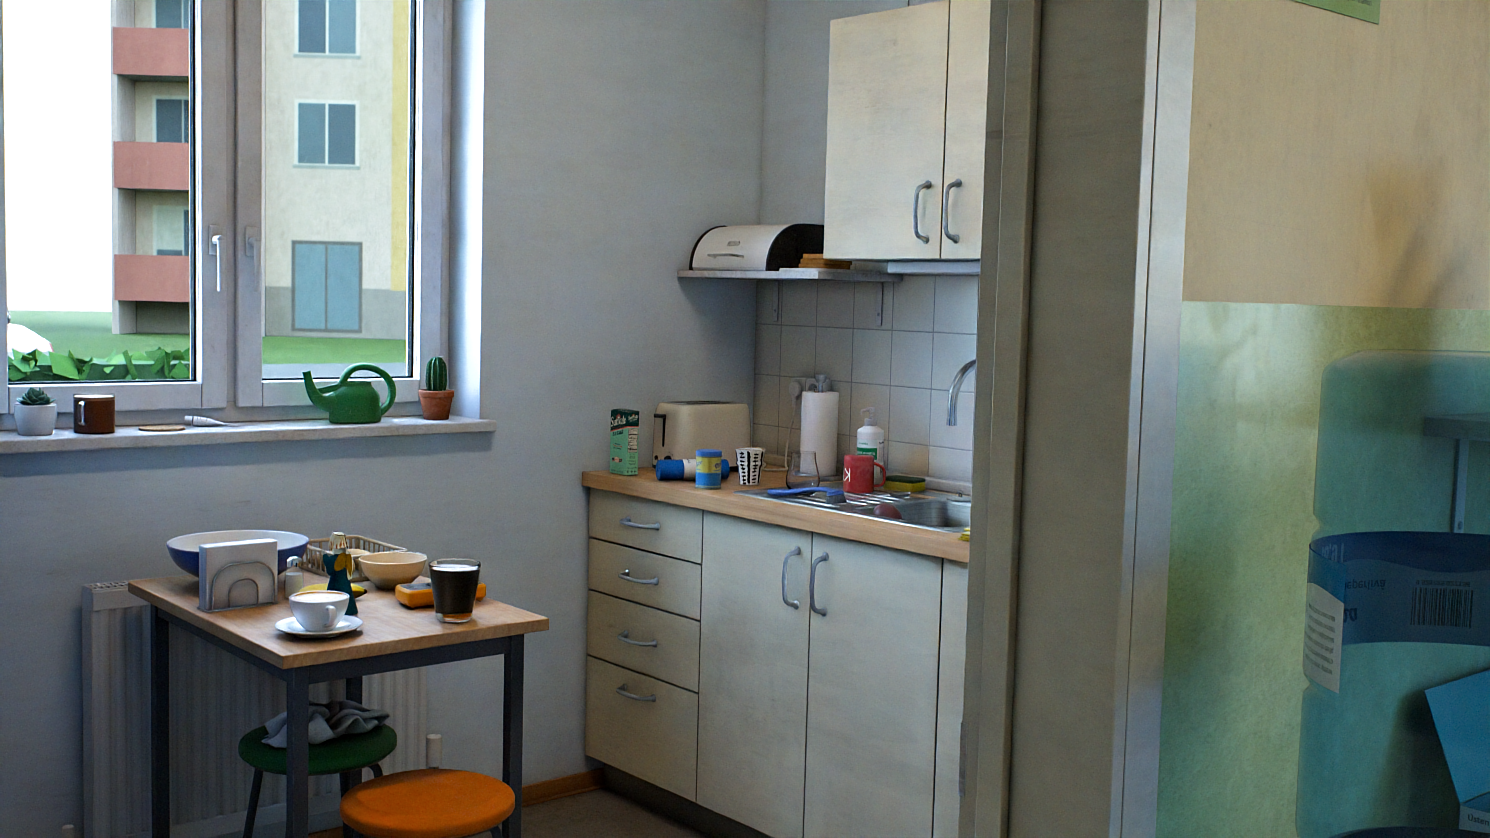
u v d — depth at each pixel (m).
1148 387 1.080
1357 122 1.267
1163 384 1.091
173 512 3.396
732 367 4.438
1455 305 1.412
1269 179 1.185
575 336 4.068
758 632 3.594
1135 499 1.080
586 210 4.059
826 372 4.254
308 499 3.605
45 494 3.215
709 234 4.262
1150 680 1.110
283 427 3.542
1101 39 1.073
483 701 3.968
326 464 3.628
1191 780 1.179
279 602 3.029
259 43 3.580
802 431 4.066
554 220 3.995
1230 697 1.207
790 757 3.520
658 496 3.844
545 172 3.965
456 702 3.915
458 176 3.936
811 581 3.380
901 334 4.027
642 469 4.193
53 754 3.267
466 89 3.890
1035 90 1.114
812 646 3.450
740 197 4.407
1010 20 1.122
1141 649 1.100
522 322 3.955
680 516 3.812
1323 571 1.058
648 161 4.180
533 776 4.091
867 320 4.123
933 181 3.507
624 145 4.123
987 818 1.164
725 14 4.317
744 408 4.203
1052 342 1.115
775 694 3.554
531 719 4.072
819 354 4.274
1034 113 1.116
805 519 3.422
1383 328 1.324
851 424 4.184
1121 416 1.071
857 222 3.703
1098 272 1.082
